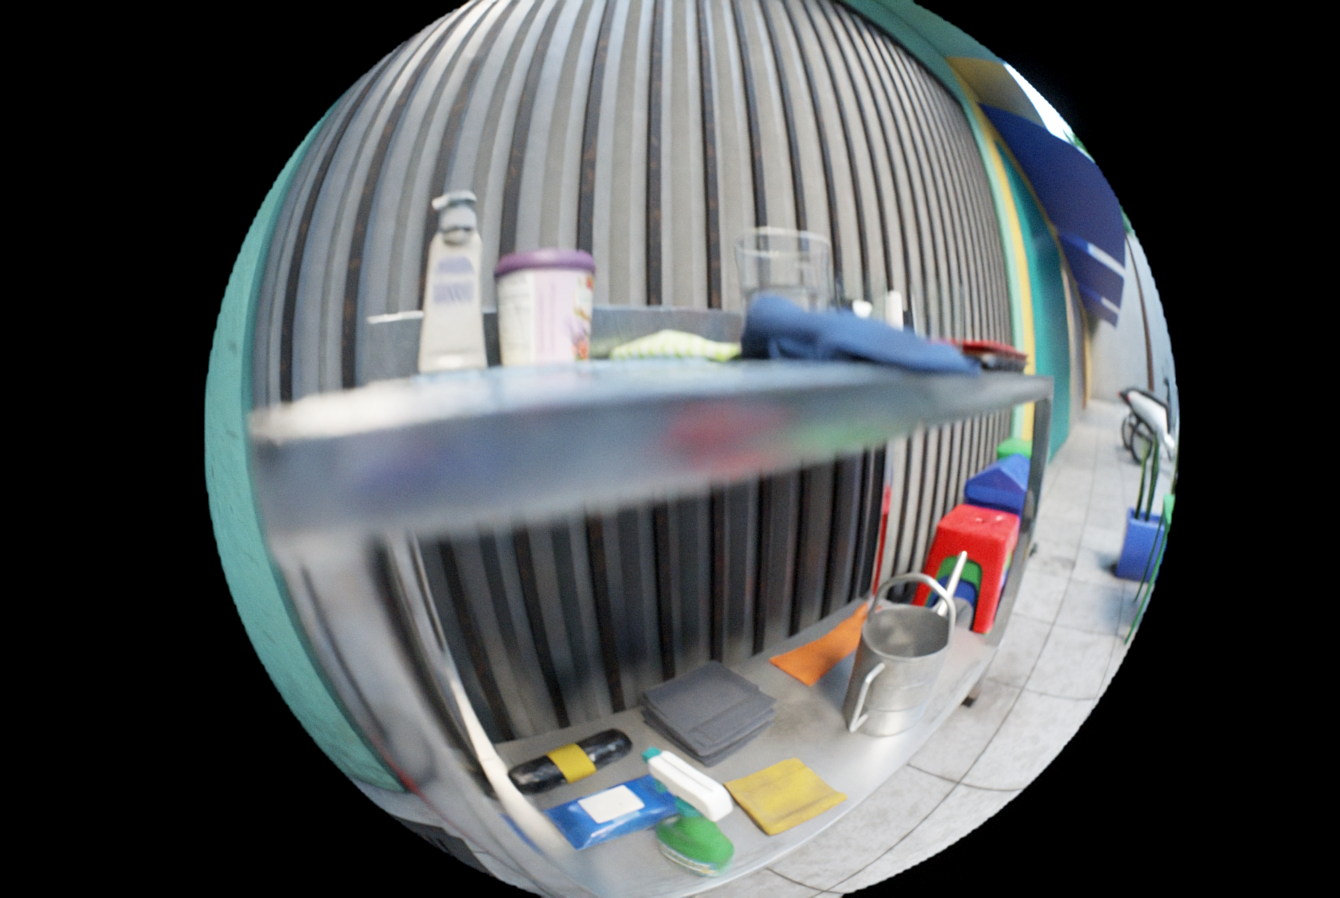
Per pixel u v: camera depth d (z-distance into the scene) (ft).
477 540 2.038
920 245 3.902
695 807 0.939
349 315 1.422
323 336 1.410
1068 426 13.490
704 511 2.710
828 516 3.428
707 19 2.268
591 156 1.953
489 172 1.715
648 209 2.209
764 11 2.416
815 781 1.577
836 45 3.062
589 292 1.464
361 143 1.241
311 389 1.438
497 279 1.368
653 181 2.179
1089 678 1.784
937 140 4.414
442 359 1.138
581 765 1.625
